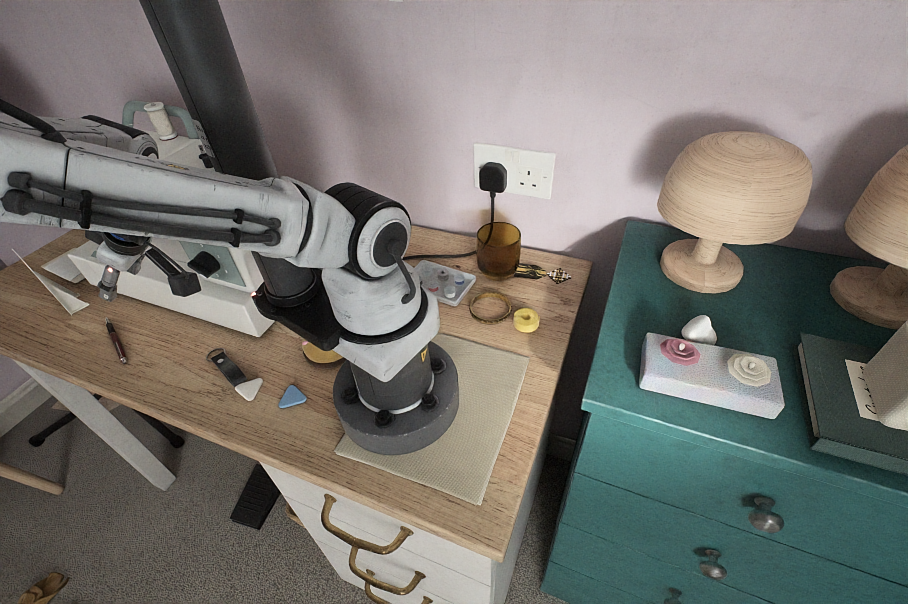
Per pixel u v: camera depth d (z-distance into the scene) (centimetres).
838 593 60.7
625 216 79.8
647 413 50.8
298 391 66.8
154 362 72.8
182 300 76.3
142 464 126.1
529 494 103.5
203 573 119.3
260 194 32.8
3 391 150.9
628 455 58.3
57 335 78.1
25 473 128.7
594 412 53.3
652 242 73.1
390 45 75.7
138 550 124.2
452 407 60.1
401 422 57.3
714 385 49.8
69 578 120.0
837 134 60.8
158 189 28.3
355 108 86.3
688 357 50.9
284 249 35.5
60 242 98.6
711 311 61.6
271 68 87.5
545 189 81.2
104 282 56.8
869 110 58.0
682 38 60.3
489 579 65.2
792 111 61.0
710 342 56.1
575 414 123.0
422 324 50.4
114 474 140.5
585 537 78.9
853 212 56.3
